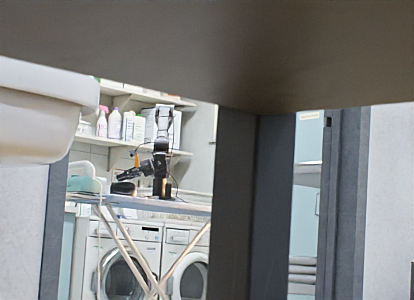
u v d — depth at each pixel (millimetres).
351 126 2836
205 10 406
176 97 7414
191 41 463
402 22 407
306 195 6094
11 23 451
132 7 409
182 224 6905
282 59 489
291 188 683
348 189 2817
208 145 7382
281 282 673
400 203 2941
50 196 2084
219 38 453
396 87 542
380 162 2882
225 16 414
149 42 471
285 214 678
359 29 422
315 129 6107
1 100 1548
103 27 447
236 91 583
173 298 6671
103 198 4374
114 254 6321
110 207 4506
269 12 403
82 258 6247
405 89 546
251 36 446
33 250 2058
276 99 601
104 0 401
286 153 681
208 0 391
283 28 428
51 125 1624
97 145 7125
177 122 7403
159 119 4732
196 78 551
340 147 2852
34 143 1604
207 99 617
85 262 6222
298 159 6173
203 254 6862
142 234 6537
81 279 6229
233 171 673
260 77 537
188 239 6825
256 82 552
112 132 7034
